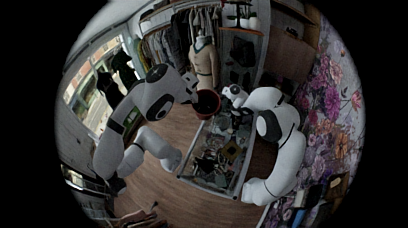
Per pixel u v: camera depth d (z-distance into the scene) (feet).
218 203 3.750
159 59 4.391
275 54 2.694
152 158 5.281
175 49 4.127
